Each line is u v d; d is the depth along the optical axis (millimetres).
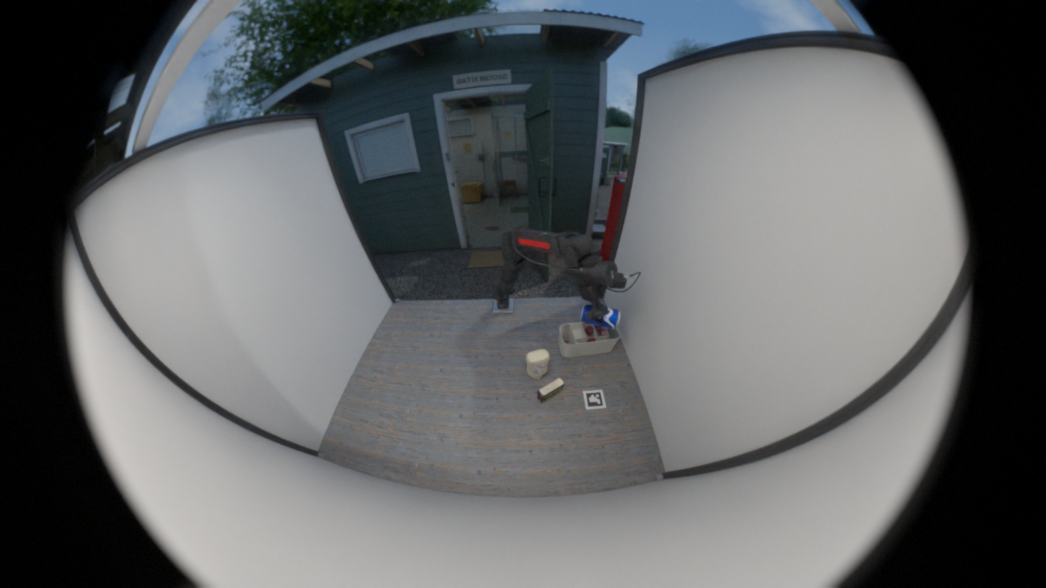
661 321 551
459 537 103
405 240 2940
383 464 464
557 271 2462
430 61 1461
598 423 570
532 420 596
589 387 673
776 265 212
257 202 347
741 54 133
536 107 1443
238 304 311
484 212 4320
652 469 430
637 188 633
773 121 151
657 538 69
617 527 112
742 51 125
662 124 430
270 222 399
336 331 668
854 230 81
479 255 2830
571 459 491
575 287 2212
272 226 408
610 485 417
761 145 191
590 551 73
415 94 1692
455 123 4230
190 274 181
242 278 324
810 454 66
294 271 498
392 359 785
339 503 110
